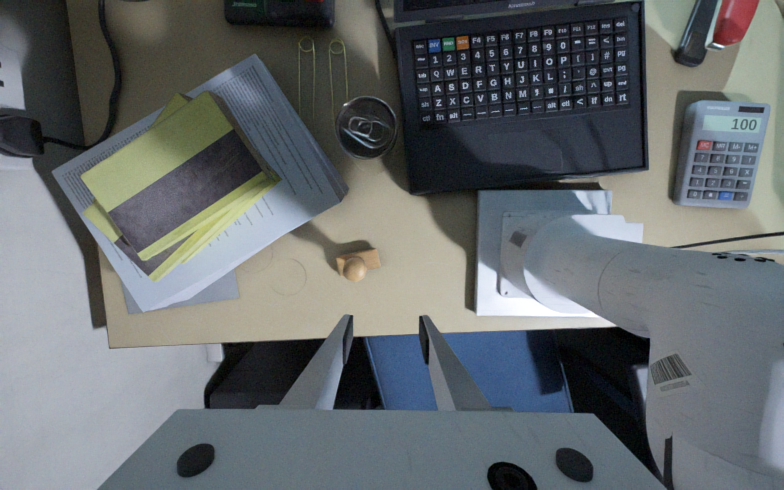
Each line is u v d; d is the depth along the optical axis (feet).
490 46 1.370
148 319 1.540
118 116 1.465
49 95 1.491
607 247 0.943
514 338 2.439
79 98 1.461
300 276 1.519
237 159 1.049
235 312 1.535
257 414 0.235
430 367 0.488
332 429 0.220
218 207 1.064
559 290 1.132
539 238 1.204
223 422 0.226
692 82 1.439
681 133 1.456
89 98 1.459
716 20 1.277
